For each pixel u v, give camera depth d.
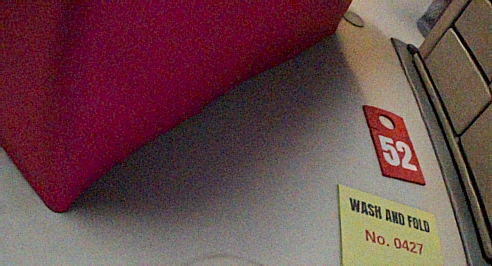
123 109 0.141
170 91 0.164
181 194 0.185
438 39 0.329
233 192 0.196
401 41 0.384
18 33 0.108
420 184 0.253
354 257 0.195
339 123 0.262
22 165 0.155
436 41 0.331
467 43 0.290
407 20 0.445
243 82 0.252
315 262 0.187
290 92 0.263
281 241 0.188
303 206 0.206
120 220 0.165
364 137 0.263
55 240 0.148
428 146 0.287
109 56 0.112
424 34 0.431
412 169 0.257
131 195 0.174
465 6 0.301
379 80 0.320
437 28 0.331
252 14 0.181
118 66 0.119
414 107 0.315
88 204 0.163
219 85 0.210
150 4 0.110
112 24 0.102
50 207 0.153
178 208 0.179
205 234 0.176
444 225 0.238
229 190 0.196
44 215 0.152
